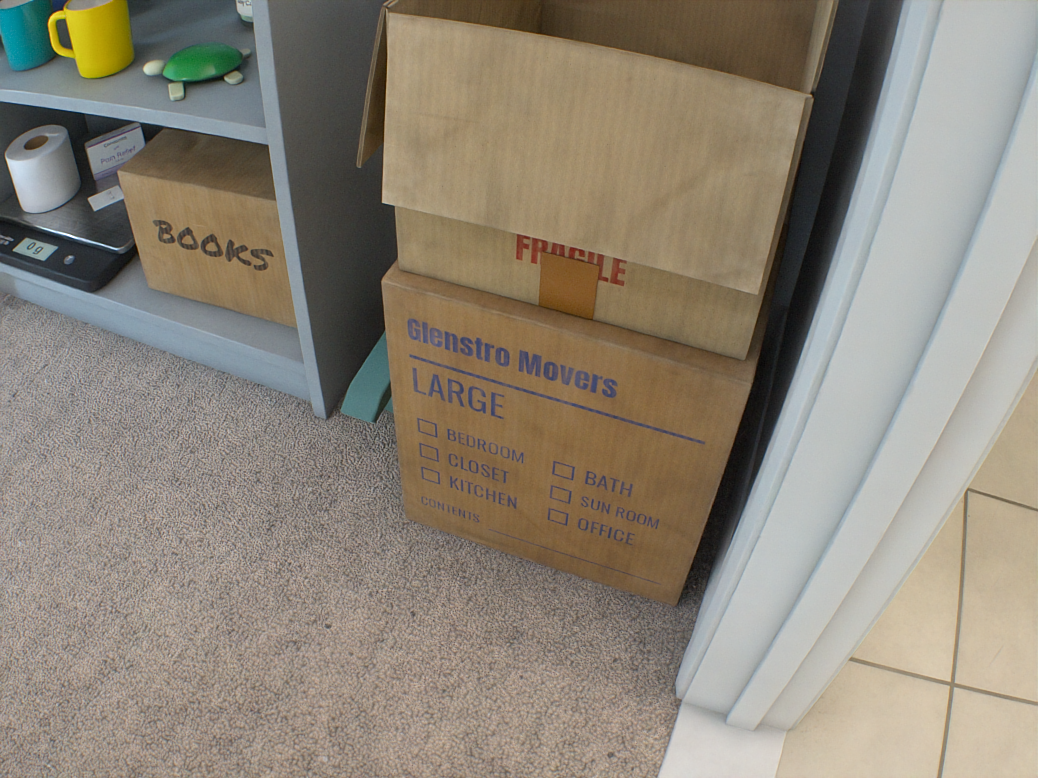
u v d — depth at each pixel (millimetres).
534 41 576
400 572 976
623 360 731
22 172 1161
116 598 921
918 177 409
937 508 558
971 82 363
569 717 861
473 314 757
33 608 898
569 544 943
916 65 374
